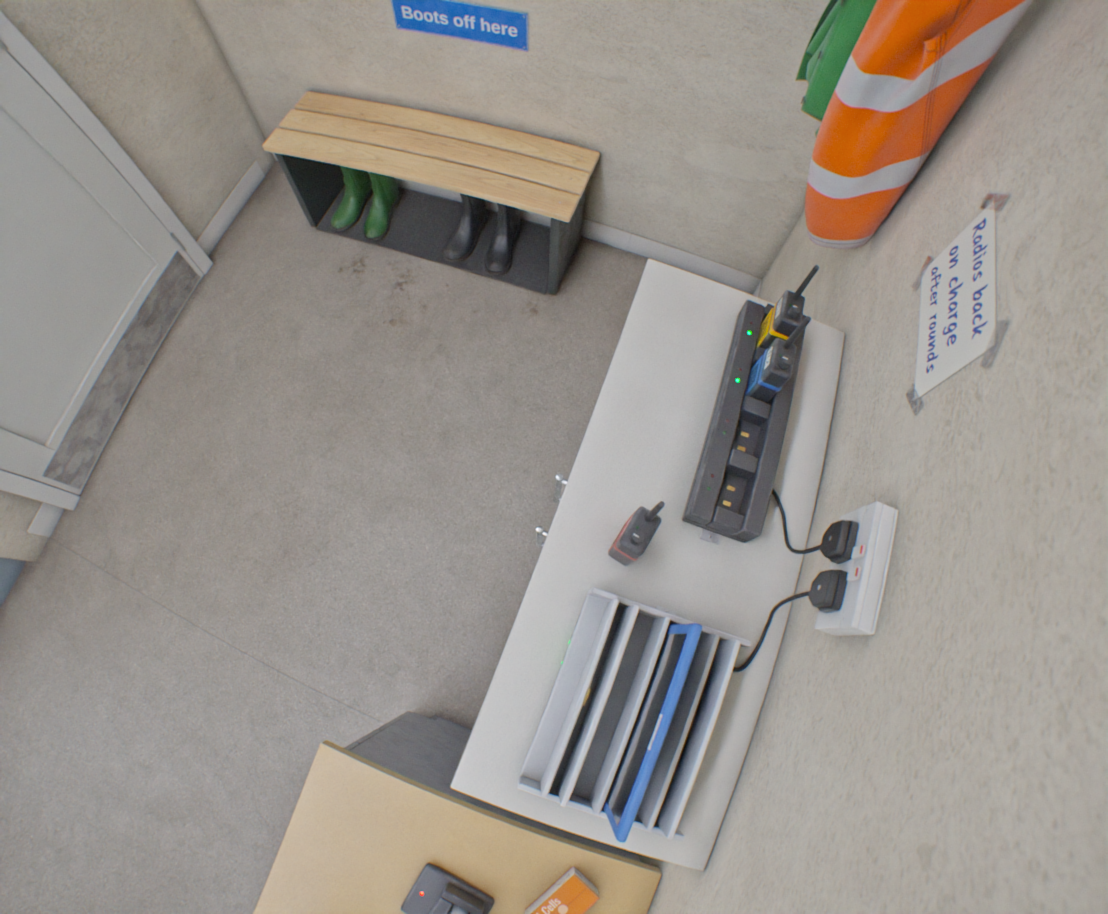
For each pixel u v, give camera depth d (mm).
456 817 827
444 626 1632
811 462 847
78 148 1325
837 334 919
